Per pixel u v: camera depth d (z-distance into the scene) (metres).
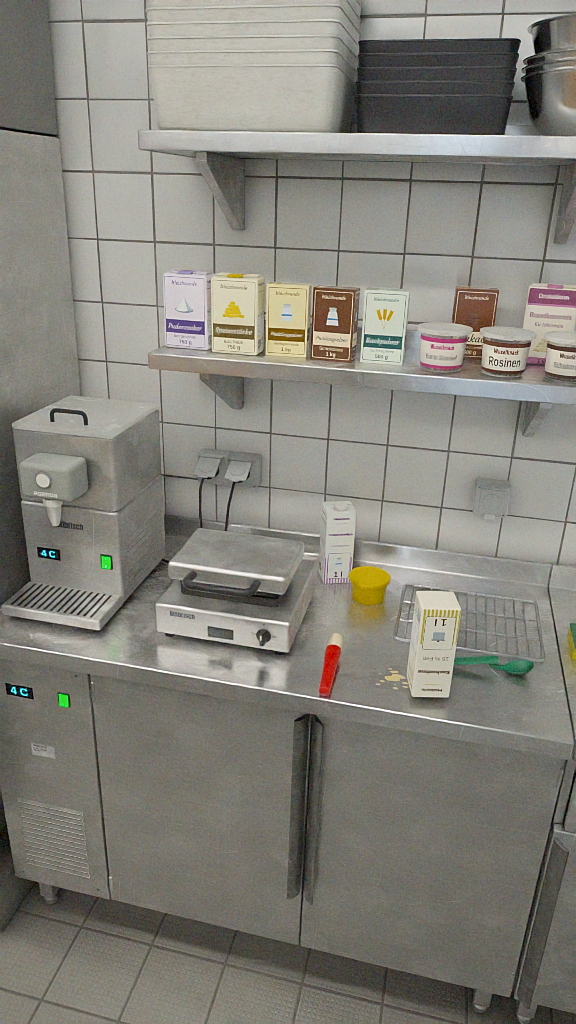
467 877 1.544
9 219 1.585
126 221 1.796
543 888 1.494
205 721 1.548
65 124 1.740
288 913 1.716
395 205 1.639
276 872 1.673
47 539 1.678
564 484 1.791
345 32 1.357
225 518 2.052
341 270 1.721
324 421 1.874
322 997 1.794
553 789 1.407
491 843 1.493
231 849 1.678
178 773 1.625
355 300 1.510
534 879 1.503
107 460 1.560
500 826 1.471
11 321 1.637
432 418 1.806
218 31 1.338
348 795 1.534
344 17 1.334
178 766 1.617
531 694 1.457
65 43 1.671
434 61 1.368
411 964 1.685
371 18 1.514
